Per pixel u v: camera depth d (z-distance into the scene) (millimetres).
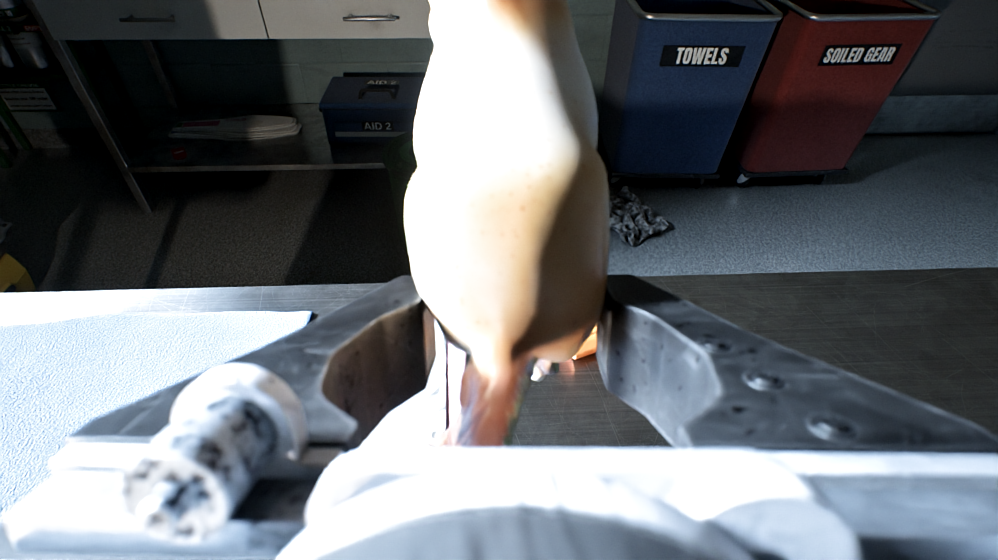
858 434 71
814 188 2398
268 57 2345
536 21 122
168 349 551
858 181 2447
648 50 1874
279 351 100
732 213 2247
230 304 605
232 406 63
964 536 57
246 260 1988
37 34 2139
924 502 62
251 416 63
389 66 2400
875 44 1887
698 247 2075
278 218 2185
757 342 99
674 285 637
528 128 114
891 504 62
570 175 112
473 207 111
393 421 485
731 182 2428
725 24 1810
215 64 2357
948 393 526
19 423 485
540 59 121
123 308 599
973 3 2335
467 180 111
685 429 73
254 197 2295
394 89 2160
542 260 112
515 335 118
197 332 567
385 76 2432
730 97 2001
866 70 1961
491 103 117
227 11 1656
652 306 119
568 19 132
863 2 2168
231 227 2136
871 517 60
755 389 83
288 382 88
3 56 2152
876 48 1898
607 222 120
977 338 580
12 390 512
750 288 635
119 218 2172
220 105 2454
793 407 77
